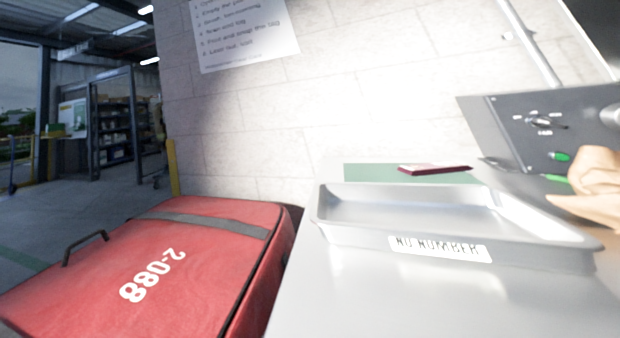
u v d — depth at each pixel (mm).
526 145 379
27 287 389
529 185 338
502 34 528
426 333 151
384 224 277
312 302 185
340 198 356
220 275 362
